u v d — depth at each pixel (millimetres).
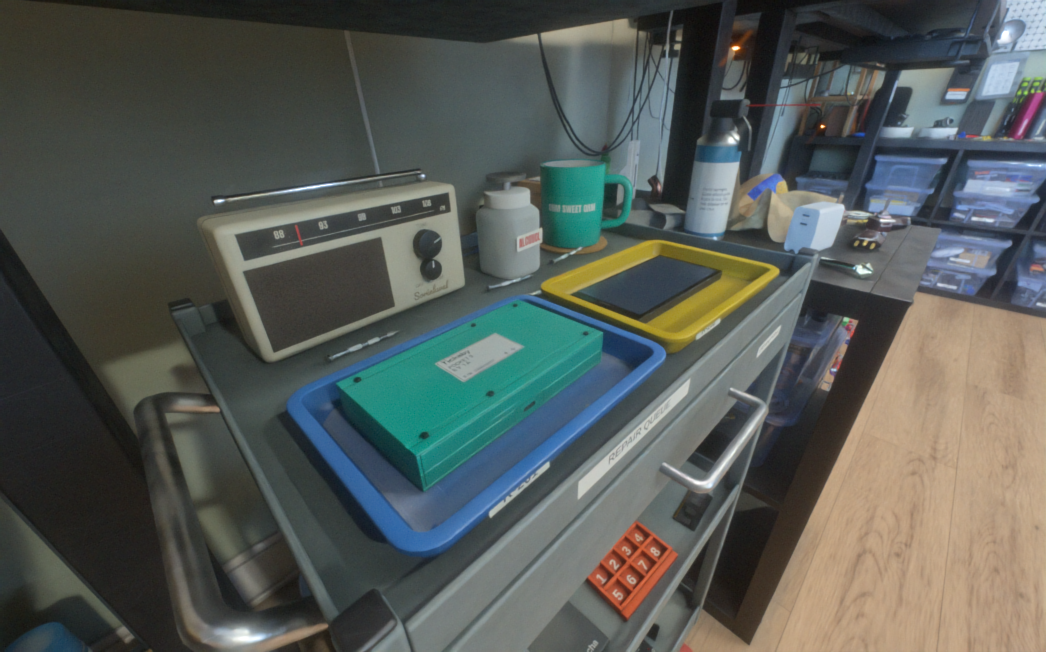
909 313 2040
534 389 236
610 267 431
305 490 203
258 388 279
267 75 639
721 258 429
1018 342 1783
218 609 167
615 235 578
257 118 648
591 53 1112
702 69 744
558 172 472
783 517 660
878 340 485
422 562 170
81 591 686
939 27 1375
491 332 279
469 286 427
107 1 373
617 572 478
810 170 2738
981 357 1688
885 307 469
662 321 342
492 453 217
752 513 1036
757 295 392
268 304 283
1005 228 1952
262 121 654
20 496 273
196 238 643
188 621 162
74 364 286
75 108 516
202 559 186
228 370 299
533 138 1065
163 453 241
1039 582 911
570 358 255
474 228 1024
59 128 512
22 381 257
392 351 275
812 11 860
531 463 187
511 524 184
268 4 398
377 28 533
